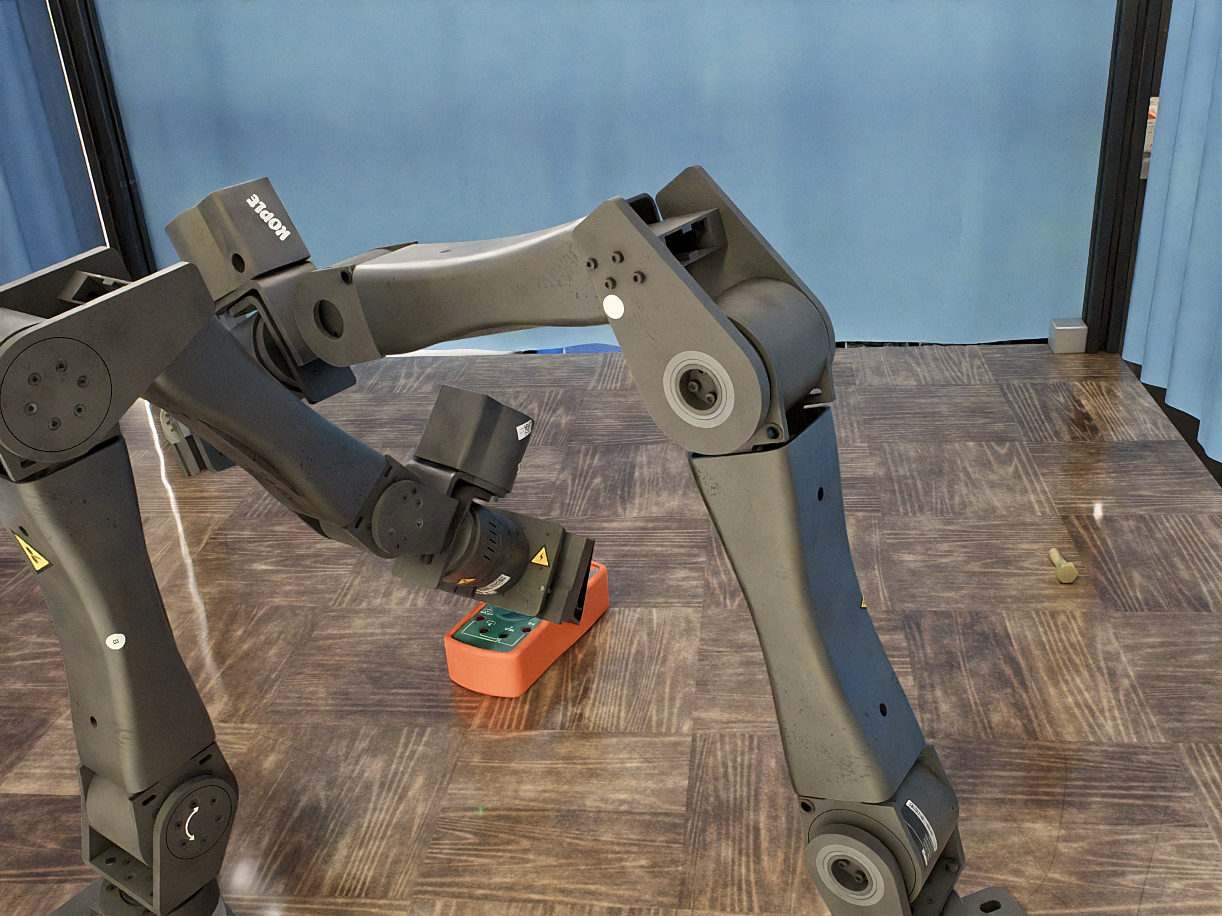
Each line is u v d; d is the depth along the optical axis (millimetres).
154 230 1643
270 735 915
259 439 653
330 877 776
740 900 737
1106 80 1446
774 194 1525
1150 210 1410
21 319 543
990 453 1280
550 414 1452
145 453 1421
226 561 1168
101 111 1526
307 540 1197
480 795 838
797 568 559
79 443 557
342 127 1562
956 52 1433
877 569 1080
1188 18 1303
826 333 562
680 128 1518
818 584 571
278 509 1264
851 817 601
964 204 1506
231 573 1146
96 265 618
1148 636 961
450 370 1612
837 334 1616
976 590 1038
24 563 1190
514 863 777
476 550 820
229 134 1585
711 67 1485
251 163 1594
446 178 1580
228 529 1229
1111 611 996
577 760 866
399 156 1577
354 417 1482
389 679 972
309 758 887
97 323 551
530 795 835
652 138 1519
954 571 1068
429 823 816
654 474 1284
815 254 1564
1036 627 982
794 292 560
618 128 1520
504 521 878
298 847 803
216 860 679
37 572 606
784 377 530
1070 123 1464
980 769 831
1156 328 1393
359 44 1520
